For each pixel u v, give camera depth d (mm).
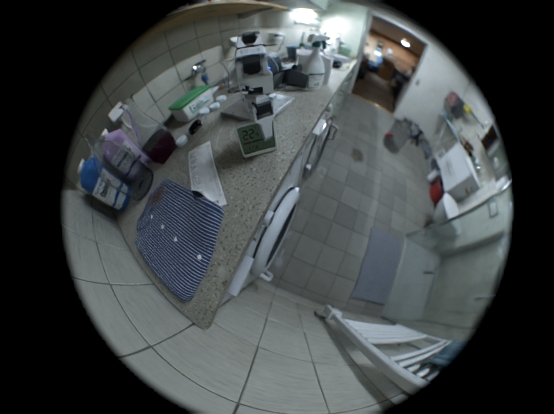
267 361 176
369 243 1097
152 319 114
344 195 1260
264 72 159
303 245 1105
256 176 301
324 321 560
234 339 216
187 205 254
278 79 192
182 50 188
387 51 2209
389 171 1387
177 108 310
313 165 759
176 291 178
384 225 1163
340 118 1683
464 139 609
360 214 1199
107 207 228
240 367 129
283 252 1087
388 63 2371
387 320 741
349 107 1829
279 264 1052
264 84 178
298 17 406
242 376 106
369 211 1210
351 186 1295
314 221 1174
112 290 72
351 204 1231
